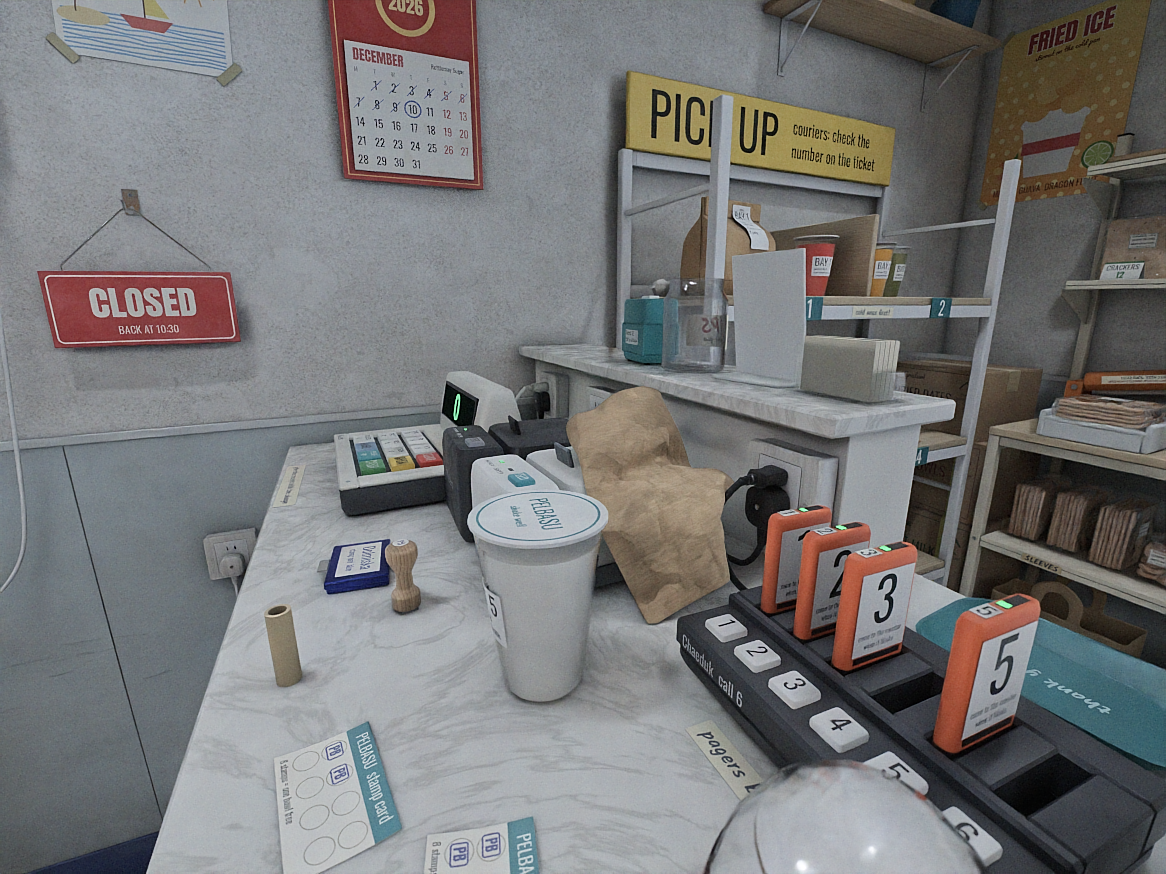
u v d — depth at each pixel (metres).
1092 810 0.222
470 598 0.477
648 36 1.135
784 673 0.323
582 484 0.456
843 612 0.307
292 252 0.943
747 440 0.564
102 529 0.907
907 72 1.477
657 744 0.316
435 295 1.065
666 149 1.165
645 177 1.204
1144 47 1.280
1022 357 1.606
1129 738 0.309
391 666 0.386
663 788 0.287
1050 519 1.373
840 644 0.312
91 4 0.760
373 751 0.309
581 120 1.113
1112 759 0.247
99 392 0.867
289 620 0.360
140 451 0.907
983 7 1.553
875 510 0.485
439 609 0.460
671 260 1.281
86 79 0.777
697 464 0.652
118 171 0.817
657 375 0.666
